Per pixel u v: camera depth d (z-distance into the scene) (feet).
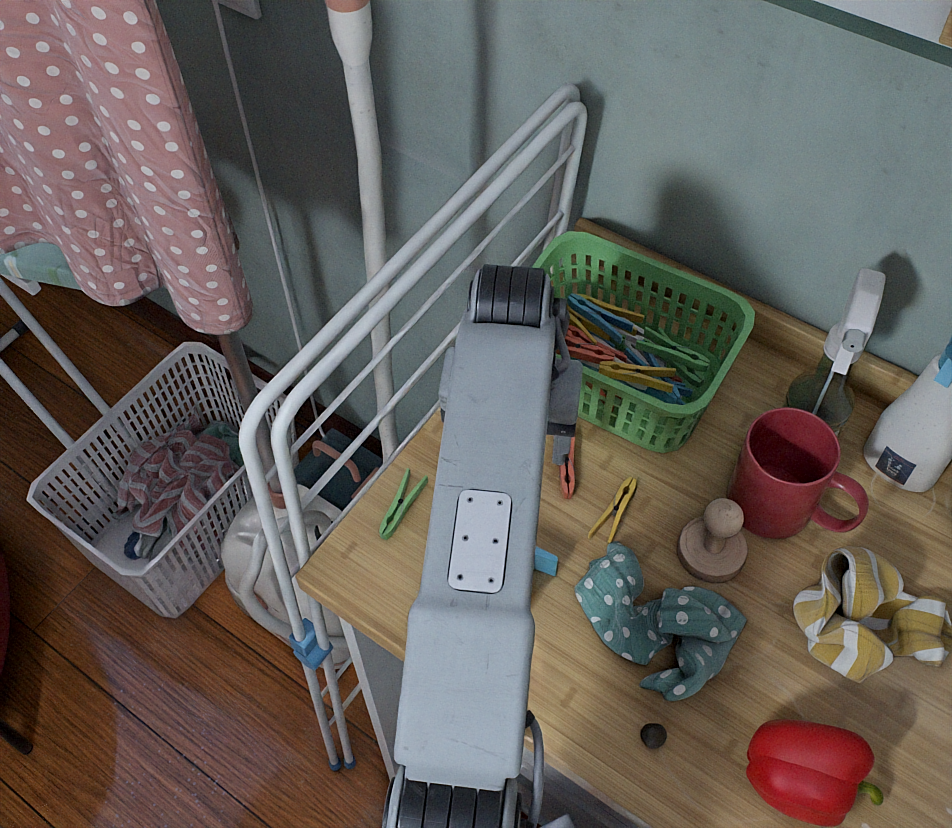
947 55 2.508
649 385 3.286
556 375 2.277
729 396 3.425
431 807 1.863
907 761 2.740
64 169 2.856
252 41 4.213
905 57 2.576
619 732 2.811
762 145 3.028
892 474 3.173
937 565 3.055
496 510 2.065
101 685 5.751
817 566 3.067
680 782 2.731
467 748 1.913
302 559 3.144
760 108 2.943
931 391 2.886
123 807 5.373
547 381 2.204
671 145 3.241
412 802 1.869
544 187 3.746
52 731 5.614
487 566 2.013
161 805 5.372
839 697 2.843
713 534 2.934
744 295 3.476
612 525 3.169
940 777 2.714
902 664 2.889
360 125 2.758
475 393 2.195
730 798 2.703
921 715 2.807
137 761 5.505
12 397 6.907
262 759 5.487
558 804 4.824
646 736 2.749
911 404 2.972
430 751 1.917
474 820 1.853
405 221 4.451
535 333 2.270
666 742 2.791
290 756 5.490
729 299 3.264
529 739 2.812
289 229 5.130
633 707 2.849
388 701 4.310
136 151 2.616
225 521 5.799
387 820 1.896
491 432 2.150
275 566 3.176
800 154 2.969
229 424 6.657
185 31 4.461
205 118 4.873
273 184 4.917
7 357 7.103
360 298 2.669
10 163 3.219
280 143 4.625
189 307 3.165
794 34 2.717
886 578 2.871
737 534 3.076
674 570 3.077
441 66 3.630
